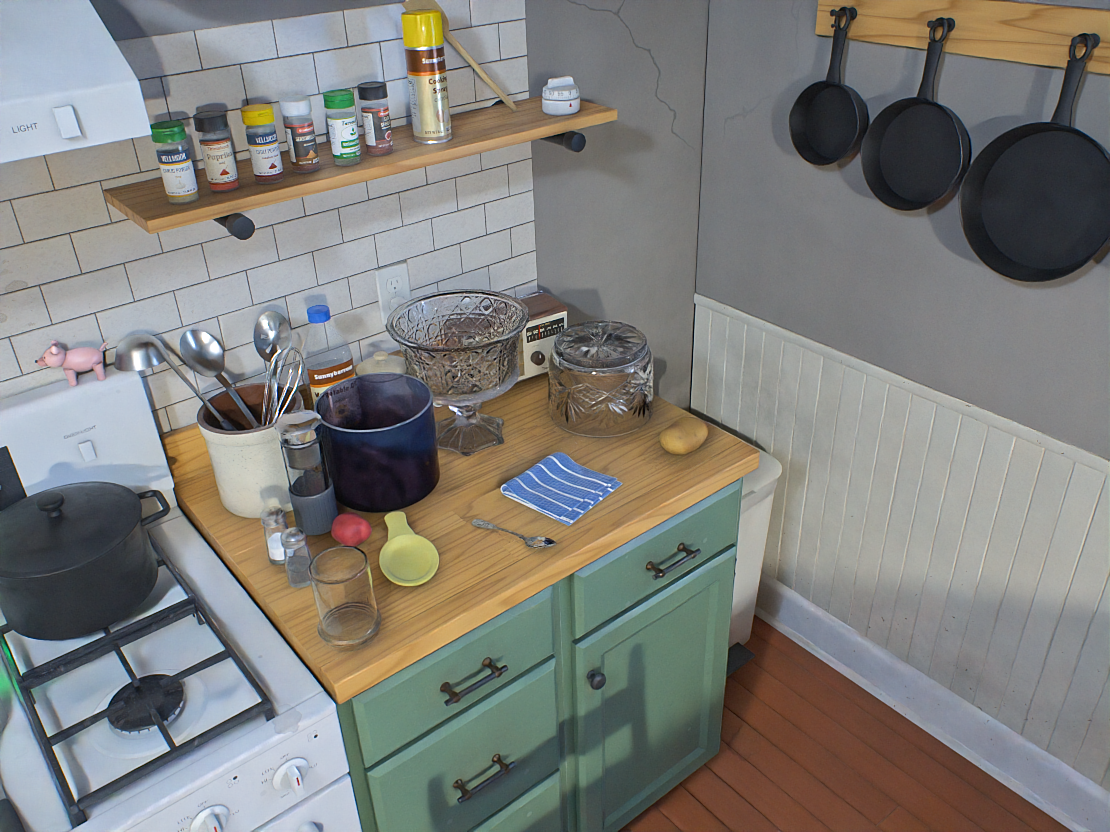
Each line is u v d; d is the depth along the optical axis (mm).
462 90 1748
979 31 1603
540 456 1691
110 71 975
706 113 2166
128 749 1204
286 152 1562
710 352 2436
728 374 2412
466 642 1395
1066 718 1972
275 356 1610
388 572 1411
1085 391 1697
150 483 1573
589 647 1601
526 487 1588
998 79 1626
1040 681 1991
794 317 2173
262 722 1239
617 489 1597
